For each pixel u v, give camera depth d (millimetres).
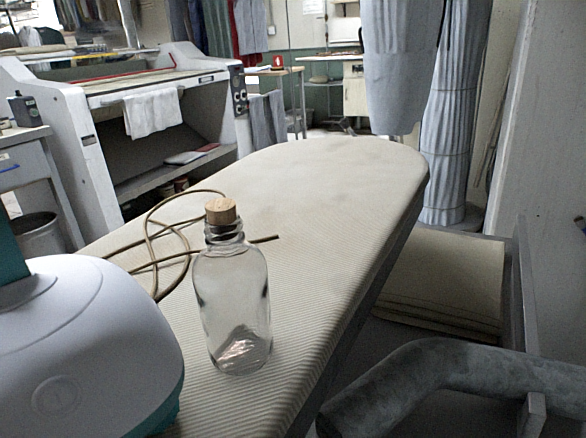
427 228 753
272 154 602
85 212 1942
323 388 257
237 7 2614
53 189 1713
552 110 689
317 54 4583
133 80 2247
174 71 2732
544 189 754
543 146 721
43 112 1727
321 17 4556
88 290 140
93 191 1824
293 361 220
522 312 453
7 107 1845
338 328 251
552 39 642
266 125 3174
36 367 115
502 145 834
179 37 2904
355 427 300
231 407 193
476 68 1350
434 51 941
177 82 2162
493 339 469
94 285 143
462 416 385
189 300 274
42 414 113
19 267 134
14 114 1599
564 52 643
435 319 503
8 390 110
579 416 338
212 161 3004
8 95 1796
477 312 487
